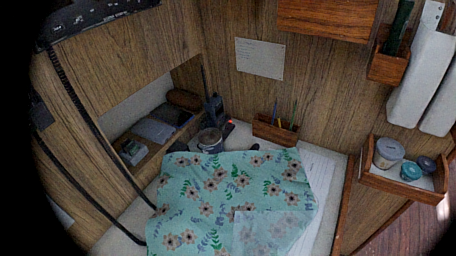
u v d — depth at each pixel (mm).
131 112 628
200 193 491
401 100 383
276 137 637
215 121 634
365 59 442
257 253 392
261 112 681
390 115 415
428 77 335
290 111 623
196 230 402
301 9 365
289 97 594
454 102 333
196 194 481
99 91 356
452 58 318
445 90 333
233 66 621
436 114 362
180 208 427
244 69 606
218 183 529
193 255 380
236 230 442
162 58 479
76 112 324
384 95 466
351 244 932
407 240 1060
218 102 618
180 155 558
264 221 457
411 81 354
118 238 418
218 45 601
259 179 550
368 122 526
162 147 578
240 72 623
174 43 501
